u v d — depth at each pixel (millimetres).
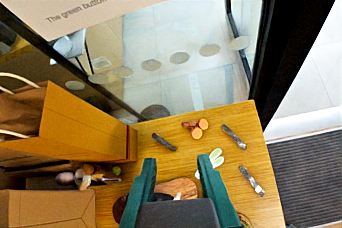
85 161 536
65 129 343
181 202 83
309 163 1242
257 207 493
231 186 523
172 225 71
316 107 1349
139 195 138
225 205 124
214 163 541
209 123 593
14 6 284
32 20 318
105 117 474
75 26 350
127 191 579
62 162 598
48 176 655
